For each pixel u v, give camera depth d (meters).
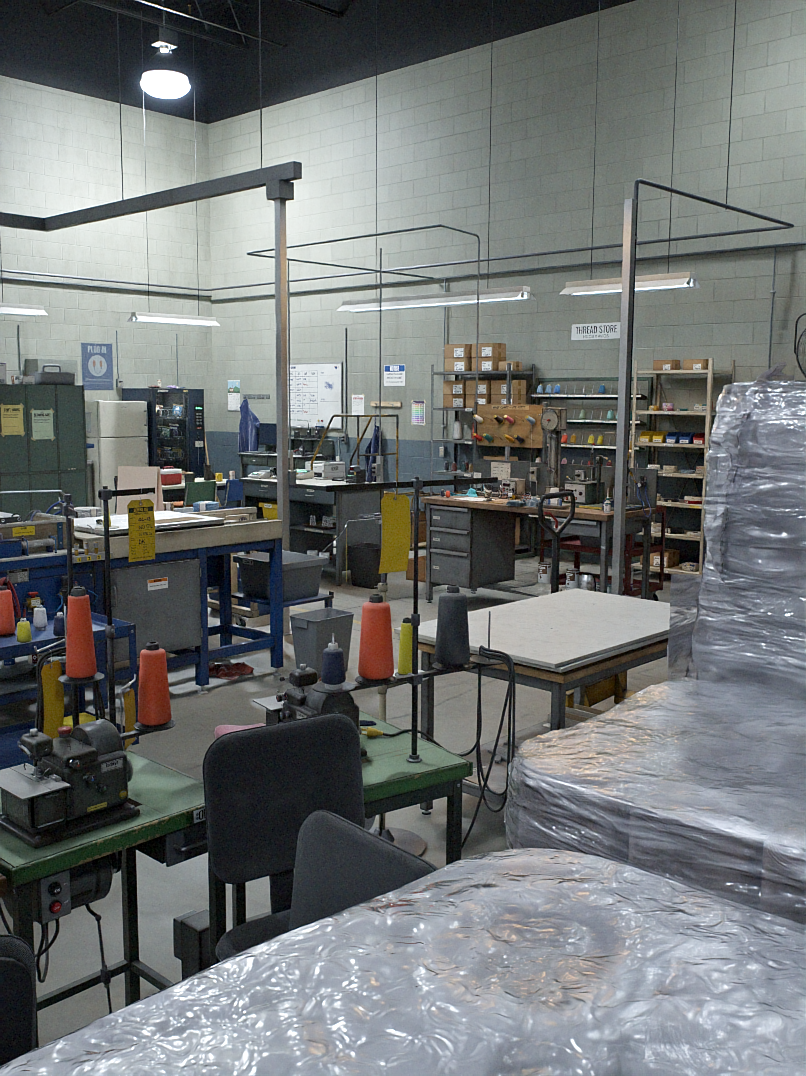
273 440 13.909
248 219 14.337
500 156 11.331
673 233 10.022
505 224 11.371
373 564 9.413
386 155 12.473
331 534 10.429
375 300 10.960
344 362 13.306
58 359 13.113
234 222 14.551
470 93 11.528
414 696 2.787
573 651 3.877
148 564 5.757
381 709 3.953
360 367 13.117
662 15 9.887
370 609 2.657
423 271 12.246
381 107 12.454
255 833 2.357
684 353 10.063
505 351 11.374
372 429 13.075
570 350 10.951
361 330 13.042
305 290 13.646
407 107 12.175
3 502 9.830
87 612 2.532
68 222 9.136
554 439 8.368
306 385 13.818
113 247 13.858
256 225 14.234
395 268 12.370
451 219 11.882
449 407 11.726
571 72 10.624
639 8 10.042
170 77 12.126
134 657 4.727
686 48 9.754
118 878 3.773
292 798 2.409
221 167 14.632
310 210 13.470
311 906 1.885
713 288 9.797
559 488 8.347
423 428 12.483
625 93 10.230
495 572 8.747
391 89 12.318
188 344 14.866
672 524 10.326
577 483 8.037
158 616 5.804
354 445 13.325
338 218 13.133
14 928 2.220
